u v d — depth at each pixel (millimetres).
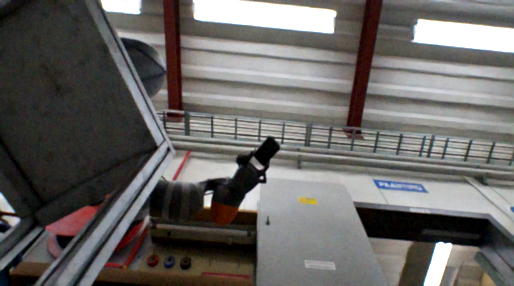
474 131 3476
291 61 3222
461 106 3376
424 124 3405
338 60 3170
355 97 3285
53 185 658
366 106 3385
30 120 607
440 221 2062
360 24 3059
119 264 1336
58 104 595
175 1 2974
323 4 3027
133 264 1438
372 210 2036
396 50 3175
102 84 581
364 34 3068
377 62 3174
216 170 2314
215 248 1581
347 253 1363
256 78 3242
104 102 593
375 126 3465
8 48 559
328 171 2470
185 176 2194
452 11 3006
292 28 2847
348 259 1330
